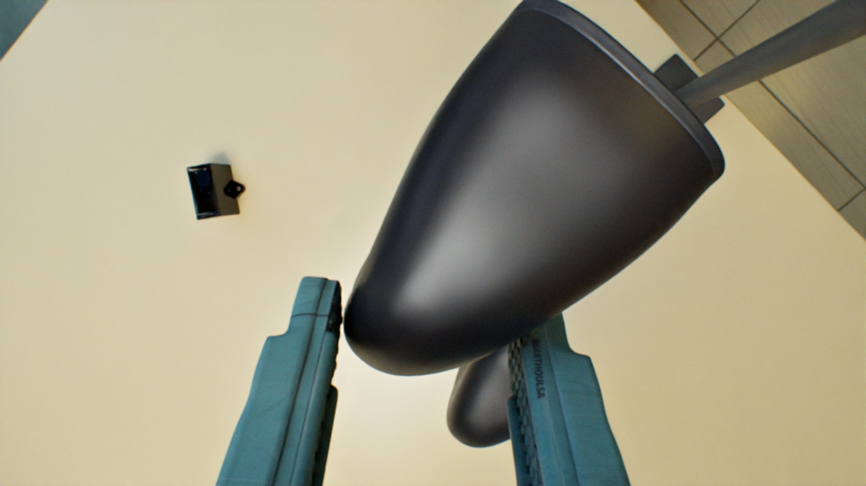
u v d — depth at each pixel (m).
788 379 0.444
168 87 0.500
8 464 0.569
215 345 0.519
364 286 0.128
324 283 0.143
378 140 0.475
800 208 0.430
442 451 0.495
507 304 0.117
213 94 0.494
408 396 0.495
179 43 0.494
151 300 0.524
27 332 0.549
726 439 0.456
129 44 0.501
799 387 0.444
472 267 0.115
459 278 0.115
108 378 0.540
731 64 0.297
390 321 0.122
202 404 0.527
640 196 0.113
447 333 0.119
